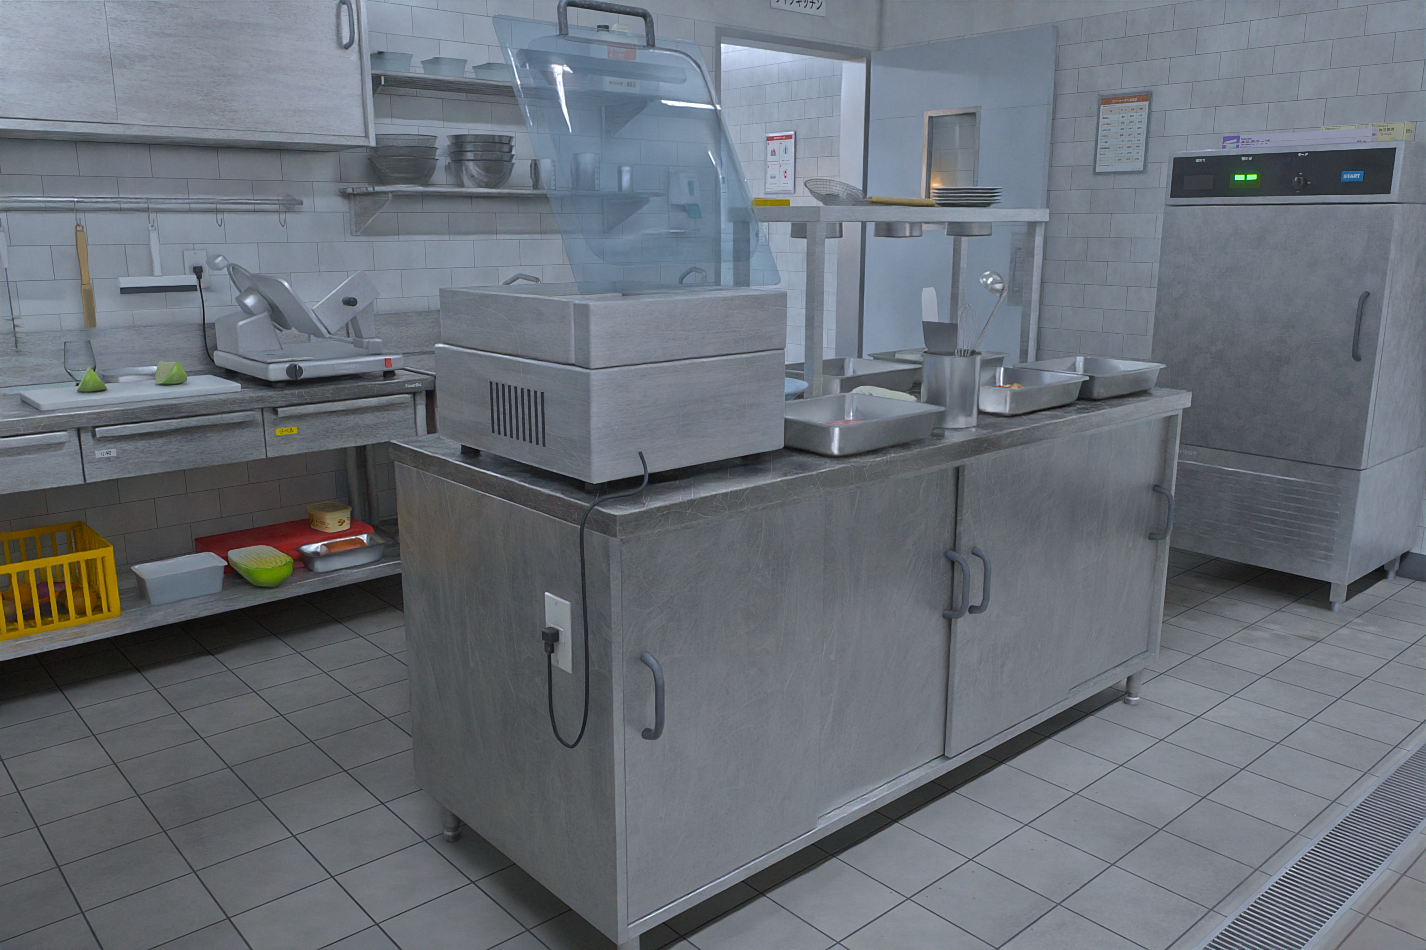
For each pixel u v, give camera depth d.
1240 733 2.788
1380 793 2.495
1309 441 3.554
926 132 5.137
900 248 5.353
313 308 3.173
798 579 1.930
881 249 5.443
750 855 1.968
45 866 2.216
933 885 2.151
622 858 1.758
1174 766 2.619
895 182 5.318
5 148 3.120
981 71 4.869
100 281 3.334
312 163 3.694
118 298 3.374
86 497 3.407
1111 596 2.754
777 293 1.889
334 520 3.646
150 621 3.011
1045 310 4.941
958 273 3.163
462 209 4.083
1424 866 2.213
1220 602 3.747
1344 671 3.172
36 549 3.340
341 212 3.786
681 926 2.026
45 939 1.991
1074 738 2.762
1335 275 3.425
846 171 5.557
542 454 1.794
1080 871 2.197
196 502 3.627
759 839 1.977
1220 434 3.767
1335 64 3.928
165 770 2.604
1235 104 4.203
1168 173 3.770
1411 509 3.863
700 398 1.812
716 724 1.853
